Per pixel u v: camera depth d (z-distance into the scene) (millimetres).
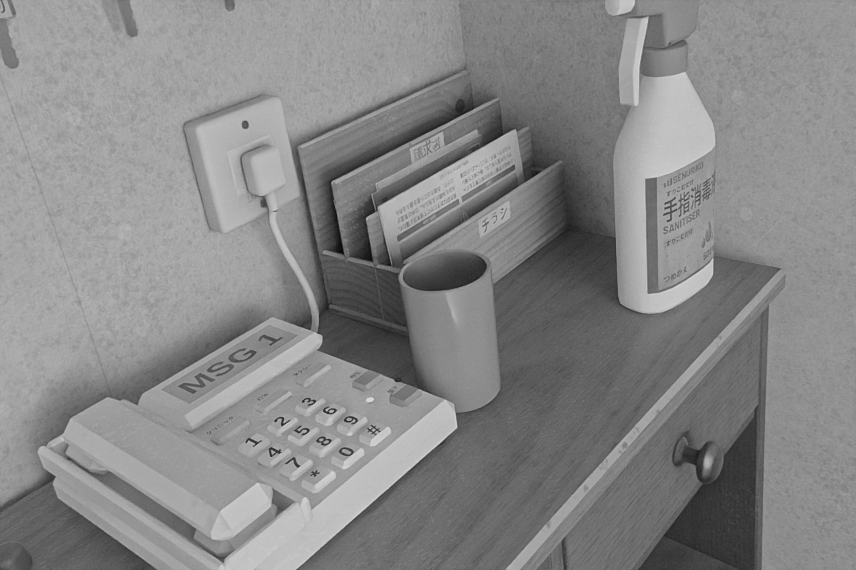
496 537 510
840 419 785
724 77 731
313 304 731
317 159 741
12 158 580
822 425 799
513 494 541
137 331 671
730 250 789
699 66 742
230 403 610
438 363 605
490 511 530
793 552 877
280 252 763
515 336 709
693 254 707
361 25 789
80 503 560
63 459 561
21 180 587
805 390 796
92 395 653
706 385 690
